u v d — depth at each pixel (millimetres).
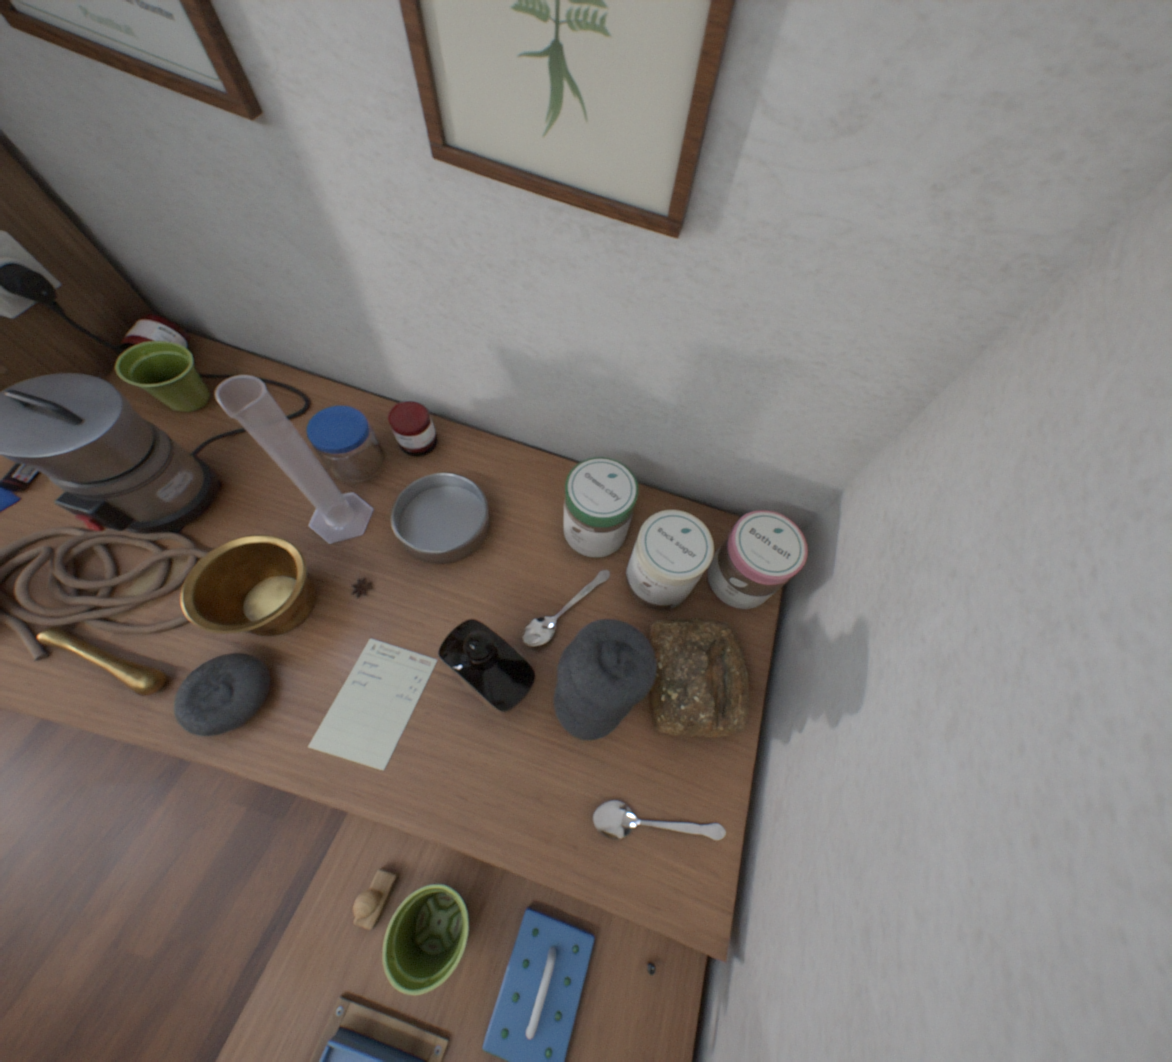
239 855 1419
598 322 715
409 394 1010
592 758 766
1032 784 358
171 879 1391
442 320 810
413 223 680
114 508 784
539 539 914
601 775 757
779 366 683
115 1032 1279
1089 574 366
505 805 730
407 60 530
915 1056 394
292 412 984
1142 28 385
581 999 732
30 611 793
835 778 591
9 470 885
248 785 1485
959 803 411
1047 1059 311
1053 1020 313
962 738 427
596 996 735
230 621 756
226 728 722
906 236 517
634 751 775
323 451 853
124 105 686
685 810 749
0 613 780
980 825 388
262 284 877
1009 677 401
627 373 778
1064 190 460
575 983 722
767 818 735
